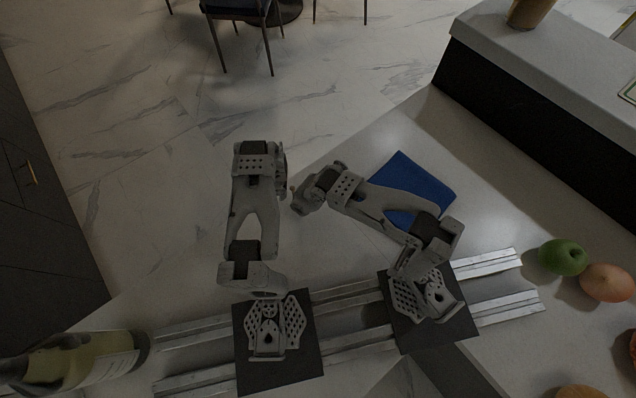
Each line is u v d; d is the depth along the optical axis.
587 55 0.557
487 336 0.520
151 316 0.538
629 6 2.396
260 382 0.452
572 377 0.492
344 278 0.567
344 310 0.541
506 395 0.490
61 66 2.119
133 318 0.537
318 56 2.150
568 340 0.516
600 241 0.597
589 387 0.451
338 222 0.619
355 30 2.280
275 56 2.153
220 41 2.232
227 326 0.495
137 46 2.212
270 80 2.043
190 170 1.717
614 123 0.496
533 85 0.566
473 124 0.734
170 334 0.490
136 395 0.484
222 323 0.502
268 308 0.429
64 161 1.751
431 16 2.353
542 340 0.517
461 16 0.613
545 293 0.552
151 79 2.054
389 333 0.487
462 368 0.691
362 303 0.509
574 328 0.525
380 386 1.234
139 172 1.713
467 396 0.814
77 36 2.269
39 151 1.581
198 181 1.684
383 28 2.289
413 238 0.306
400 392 1.224
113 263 1.474
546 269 0.556
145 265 1.469
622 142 0.503
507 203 0.636
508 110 0.664
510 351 0.509
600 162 0.573
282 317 0.445
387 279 0.521
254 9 1.661
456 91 0.749
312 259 0.584
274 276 0.337
